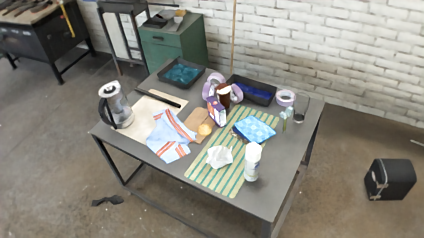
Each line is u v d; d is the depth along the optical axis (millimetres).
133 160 2333
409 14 1727
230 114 1600
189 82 1791
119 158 2362
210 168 1354
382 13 1817
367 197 1871
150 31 2428
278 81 2695
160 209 1893
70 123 2745
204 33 2681
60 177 2271
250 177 1257
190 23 2426
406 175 1651
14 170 2370
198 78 1872
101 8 2656
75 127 2695
